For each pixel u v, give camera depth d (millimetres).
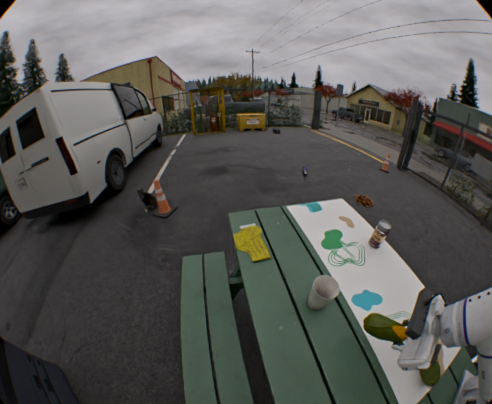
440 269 1107
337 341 363
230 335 628
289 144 4864
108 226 1863
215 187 2636
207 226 1888
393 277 502
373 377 245
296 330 410
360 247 653
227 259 1512
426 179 2921
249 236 735
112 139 2245
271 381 294
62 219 1966
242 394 414
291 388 273
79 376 475
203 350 565
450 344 108
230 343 597
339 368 296
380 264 564
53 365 393
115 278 1255
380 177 3074
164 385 630
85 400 350
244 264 620
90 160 1701
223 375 479
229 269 1422
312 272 576
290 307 473
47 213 1501
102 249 1530
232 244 1665
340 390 243
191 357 534
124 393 512
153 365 727
